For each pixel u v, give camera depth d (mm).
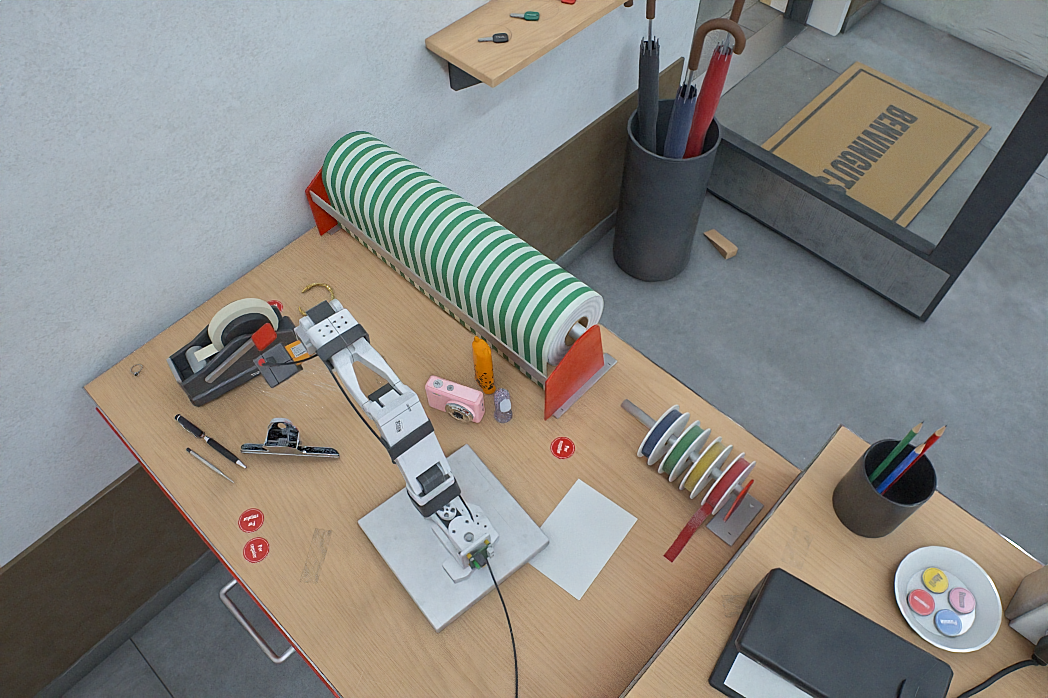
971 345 2083
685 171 1841
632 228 2062
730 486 942
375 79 1263
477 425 1109
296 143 1217
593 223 2220
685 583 978
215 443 1083
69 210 987
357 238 1275
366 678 915
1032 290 2191
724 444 1089
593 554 1000
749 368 2046
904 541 852
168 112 1013
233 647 1648
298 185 1274
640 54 1767
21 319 1026
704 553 1000
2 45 810
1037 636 769
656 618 953
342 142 1181
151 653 1640
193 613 1689
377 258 1288
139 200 1060
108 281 1099
